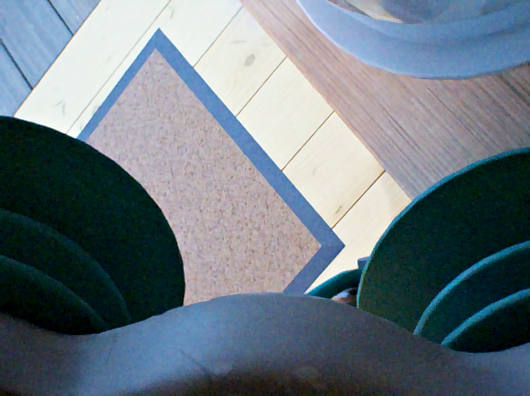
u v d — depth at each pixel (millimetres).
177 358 70
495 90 620
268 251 1792
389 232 90
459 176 87
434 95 642
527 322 78
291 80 1829
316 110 1789
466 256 87
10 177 84
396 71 560
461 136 627
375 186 1701
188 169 1921
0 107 2250
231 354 69
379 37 570
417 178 639
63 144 85
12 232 81
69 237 86
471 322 79
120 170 87
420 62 553
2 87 2256
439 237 88
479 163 87
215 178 1882
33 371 72
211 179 1887
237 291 1815
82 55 2133
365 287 93
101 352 74
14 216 81
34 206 85
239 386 67
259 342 69
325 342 70
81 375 72
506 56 526
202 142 1912
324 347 70
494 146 614
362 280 93
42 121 2168
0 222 81
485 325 78
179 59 1980
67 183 86
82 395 71
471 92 628
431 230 88
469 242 87
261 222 1810
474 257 87
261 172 1827
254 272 1802
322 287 341
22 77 2229
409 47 558
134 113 2019
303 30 705
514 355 76
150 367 70
